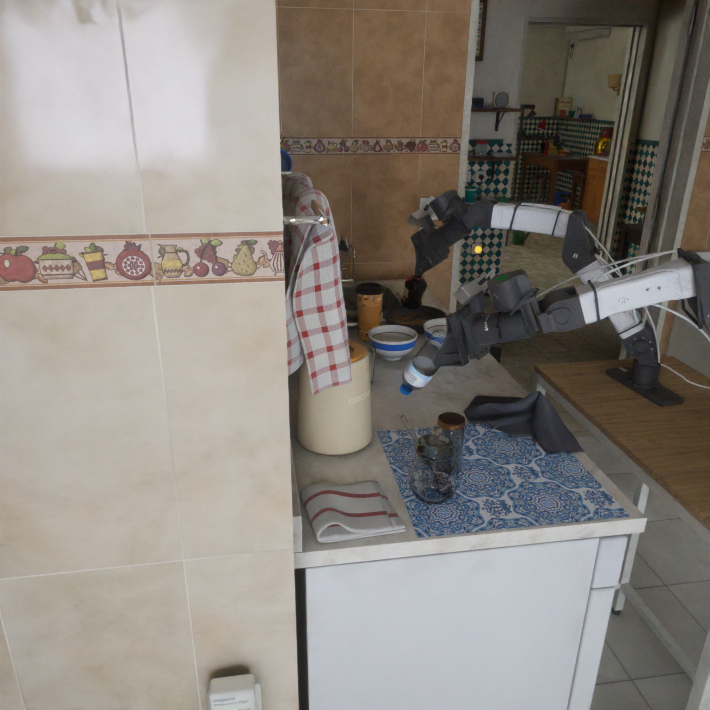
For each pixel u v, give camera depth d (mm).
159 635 935
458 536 1048
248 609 944
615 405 1456
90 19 629
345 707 1159
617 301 1084
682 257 1080
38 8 619
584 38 8447
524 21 4504
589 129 8574
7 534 831
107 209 698
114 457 814
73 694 951
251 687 940
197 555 892
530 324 1130
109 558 871
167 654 951
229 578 917
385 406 1478
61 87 647
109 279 727
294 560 1011
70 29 629
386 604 1080
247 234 733
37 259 706
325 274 1014
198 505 862
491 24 4475
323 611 1064
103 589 888
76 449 801
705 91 2410
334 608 1065
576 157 8569
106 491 831
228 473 850
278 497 878
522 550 1084
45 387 764
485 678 1190
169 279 738
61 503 827
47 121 657
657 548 2357
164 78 659
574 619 1169
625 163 5026
